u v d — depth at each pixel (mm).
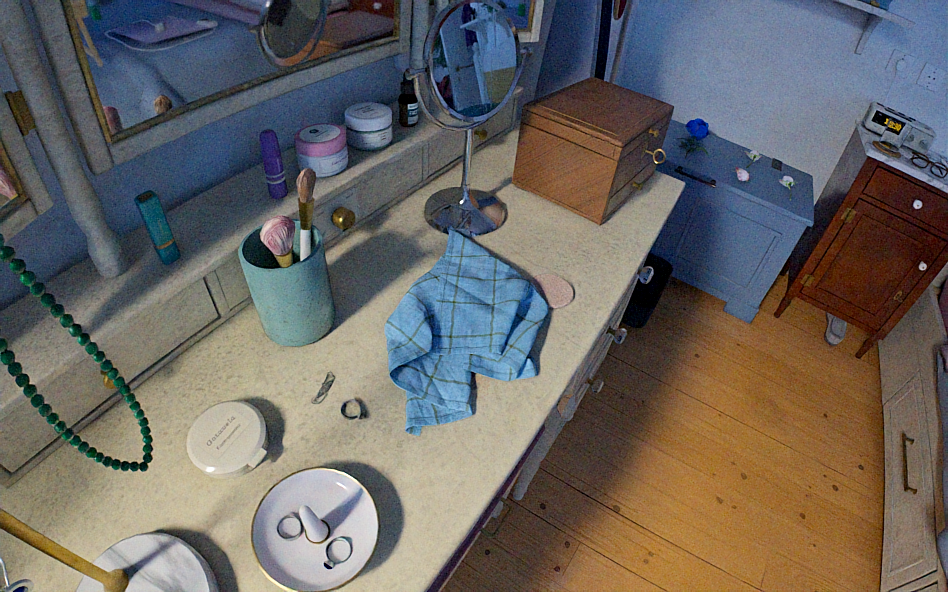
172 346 424
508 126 853
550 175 661
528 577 956
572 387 722
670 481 1146
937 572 716
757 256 1469
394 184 638
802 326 1618
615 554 1000
